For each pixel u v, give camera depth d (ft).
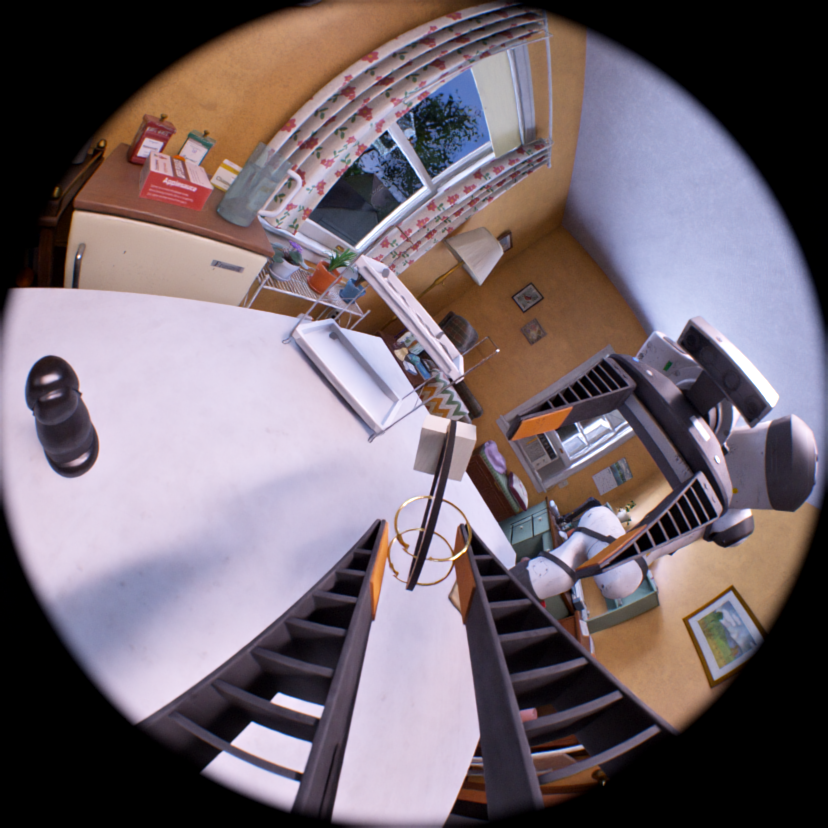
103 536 0.346
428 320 1.967
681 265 2.935
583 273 6.649
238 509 0.850
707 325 0.319
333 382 1.747
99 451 0.446
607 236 4.838
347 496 1.395
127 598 0.310
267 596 0.721
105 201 0.371
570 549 1.505
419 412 2.913
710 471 0.278
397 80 1.156
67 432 0.265
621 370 0.477
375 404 2.062
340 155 1.925
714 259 1.954
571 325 7.147
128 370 0.650
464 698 0.924
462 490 2.658
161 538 0.528
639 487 6.520
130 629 0.255
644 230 3.351
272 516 0.962
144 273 0.916
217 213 1.182
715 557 2.275
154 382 0.754
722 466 0.275
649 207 2.712
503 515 7.495
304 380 1.646
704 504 0.258
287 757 0.254
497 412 8.580
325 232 3.452
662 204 2.333
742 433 0.383
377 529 0.309
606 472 7.137
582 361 7.167
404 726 0.609
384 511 1.561
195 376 0.961
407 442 2.310
